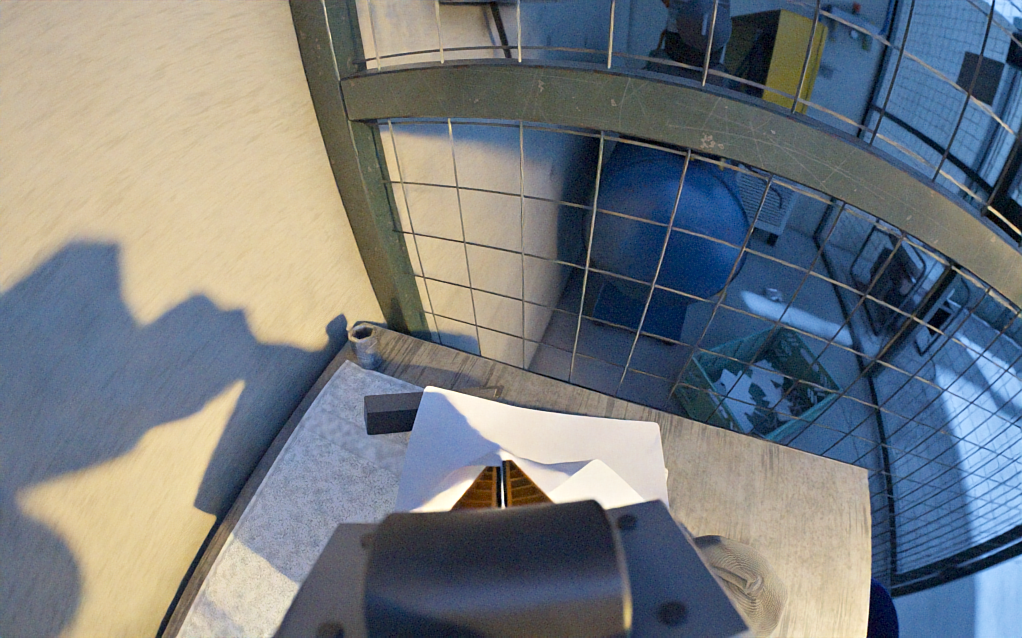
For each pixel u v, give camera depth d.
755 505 0.259
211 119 0.172
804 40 0.491
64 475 0.117
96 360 0.141
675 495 0.273
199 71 0.144
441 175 0.490
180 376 0.212
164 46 0.111
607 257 1.086
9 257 0.069
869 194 0.146
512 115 0.214
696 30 0.512
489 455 0.176
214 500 0.258
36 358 0.097
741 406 1.253
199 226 0.198
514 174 0.746
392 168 0.388
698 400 1.209
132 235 0.149
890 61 0.972
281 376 0.322
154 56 0.109
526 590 0.058
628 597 0.057
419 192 0.455
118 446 0.163
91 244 0.122
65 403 0.120
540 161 0.882
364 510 0.269
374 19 0.259
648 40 1.683
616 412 0.326
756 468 0.280
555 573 0.060
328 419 0.324
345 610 0.065
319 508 0.269
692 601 0.061
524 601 0.057
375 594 0.058
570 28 0.771
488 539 0.067
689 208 0.858
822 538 0.228
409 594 0.058
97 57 0.074
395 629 0.055
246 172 0.220
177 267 0.190
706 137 0.177
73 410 0.126
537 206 0.971
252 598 0.213
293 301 0.314
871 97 1.210
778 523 0.245
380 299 0.438
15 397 0.083
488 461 0.171
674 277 1.006
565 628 0.055
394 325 0.472
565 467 0.197
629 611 0.056
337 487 0.281
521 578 0.060
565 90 0.189
